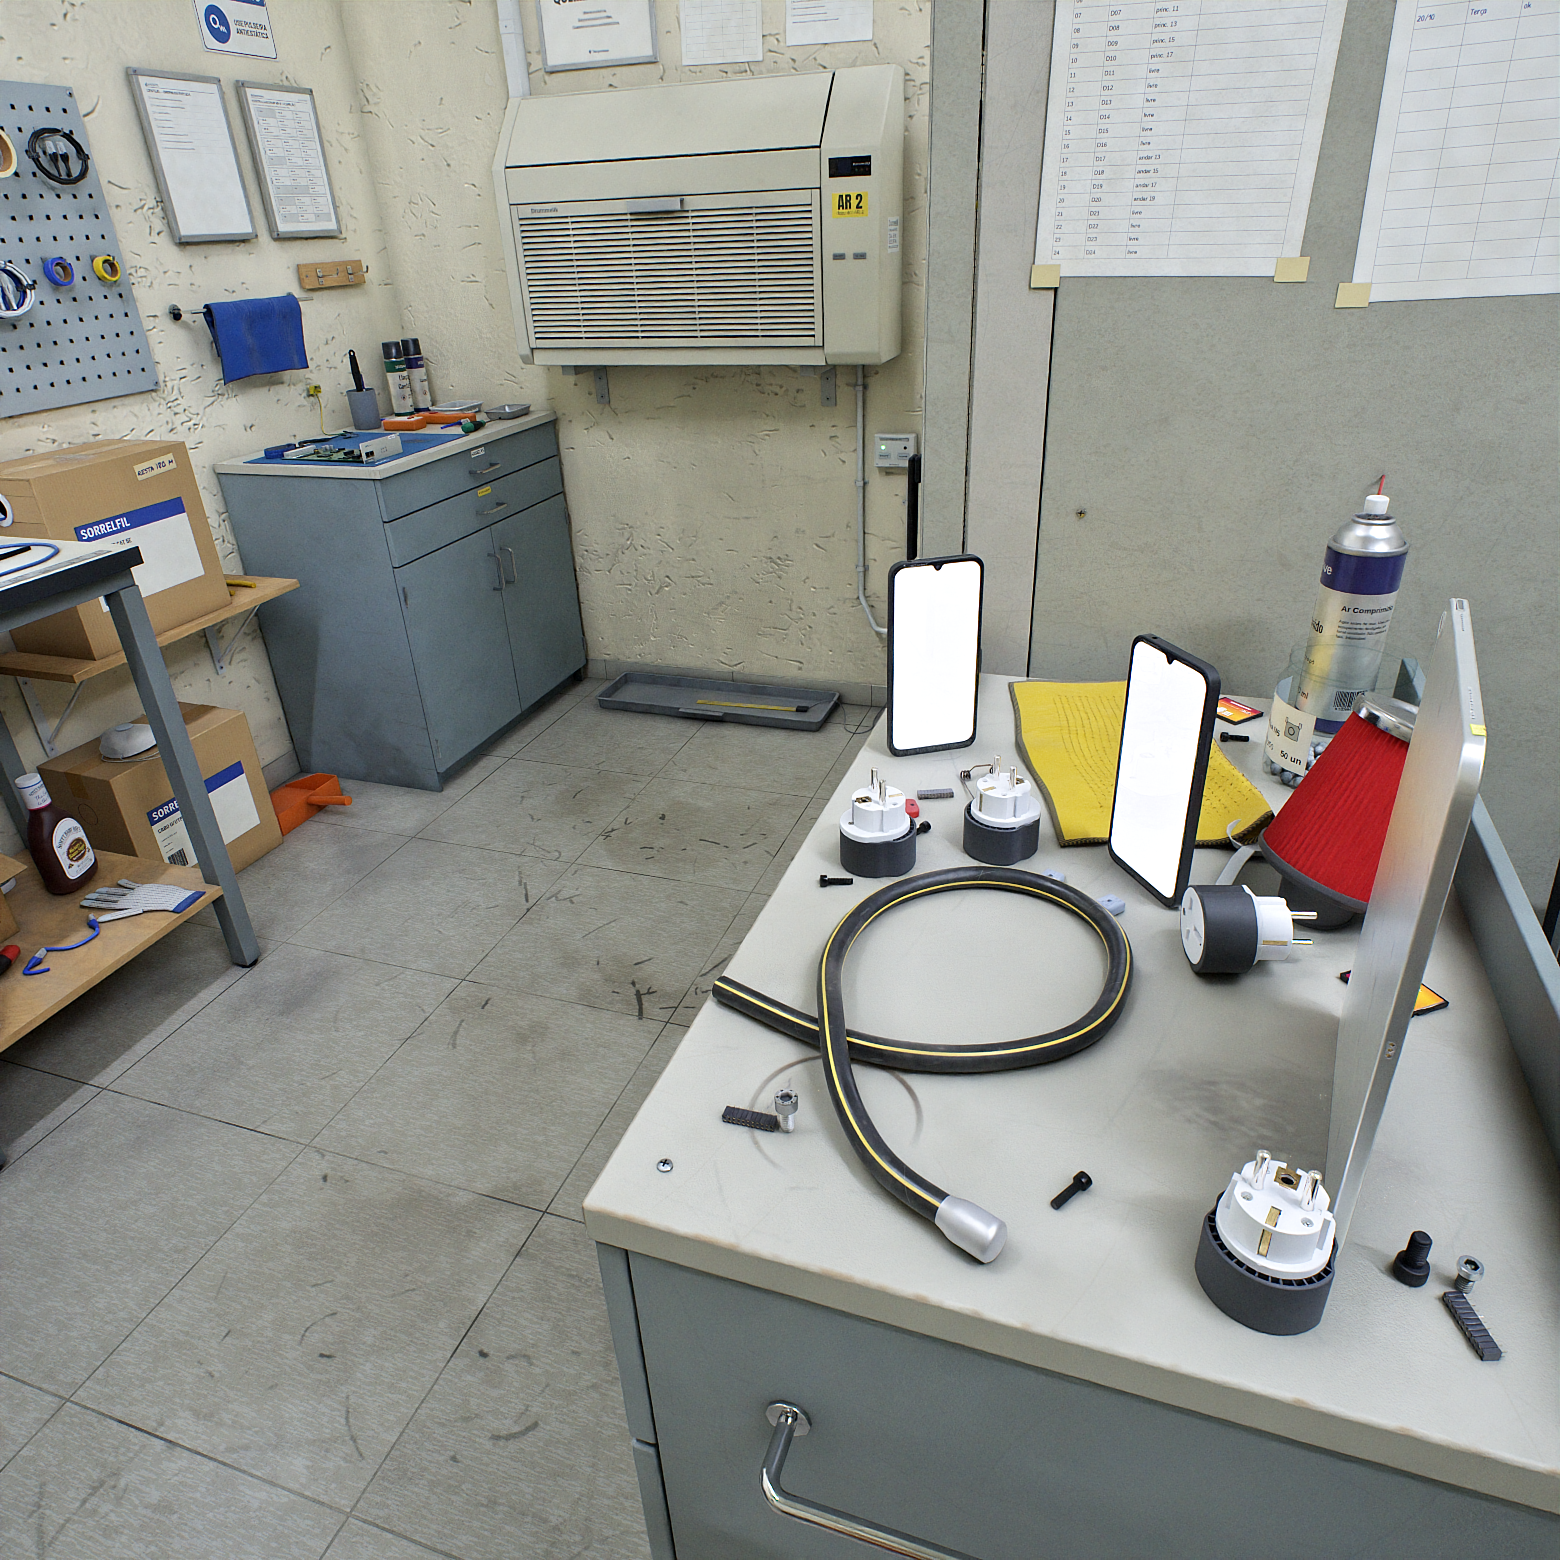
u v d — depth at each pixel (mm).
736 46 2552
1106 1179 504
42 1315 1503
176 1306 1507
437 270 3064
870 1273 465
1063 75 856
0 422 2126
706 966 2143
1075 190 889
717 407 2975
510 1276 1528
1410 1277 446
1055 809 806
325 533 2584
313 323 2859
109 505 2111
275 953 2242
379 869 2521
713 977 2111
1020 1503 502
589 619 3437
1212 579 995
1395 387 879
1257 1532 455
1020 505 1023
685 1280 509
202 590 2341
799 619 3190
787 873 750
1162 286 900
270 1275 1546
